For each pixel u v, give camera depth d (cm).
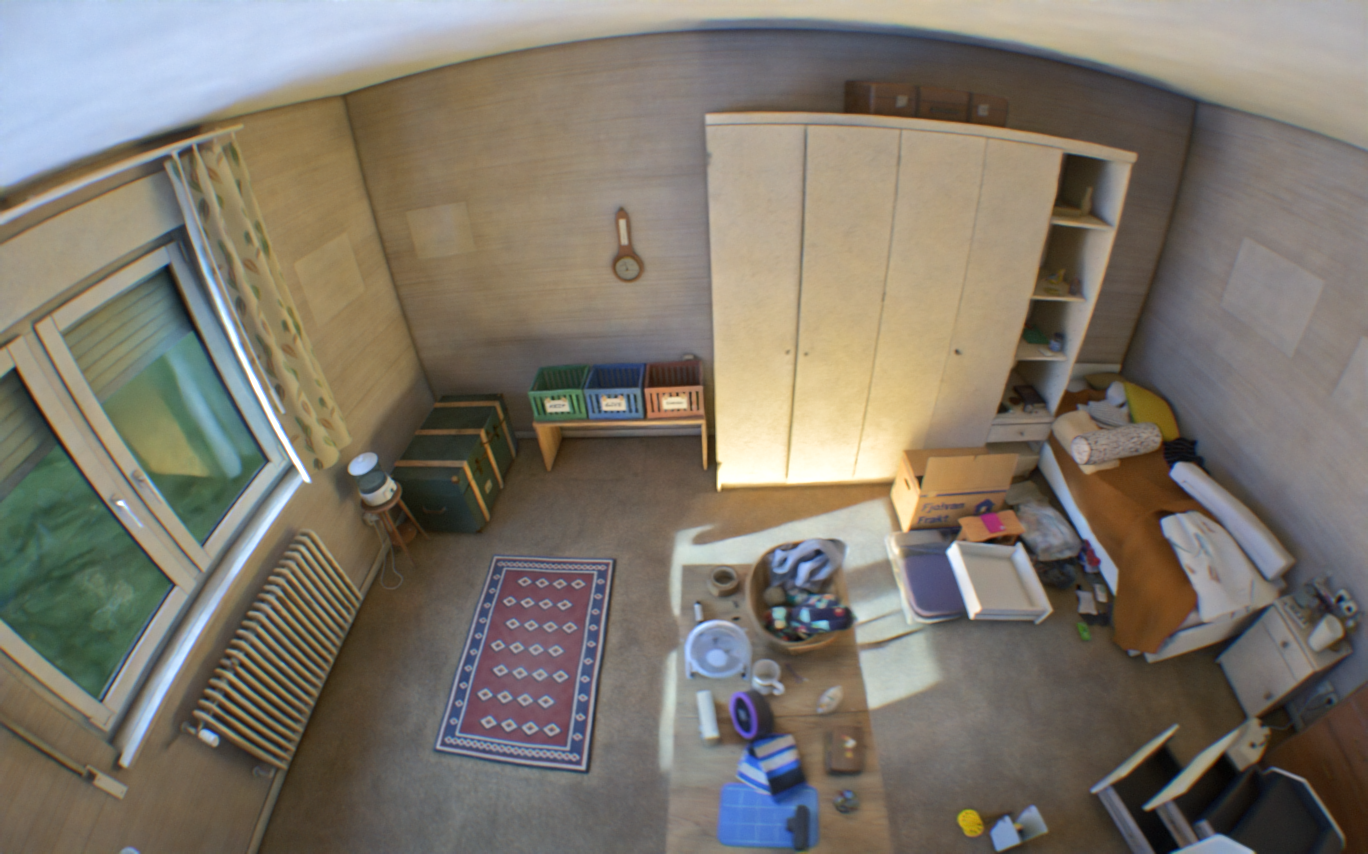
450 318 316.1
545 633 242.2
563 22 149.5
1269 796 82.8
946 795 164.4
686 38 217.6
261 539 181.3
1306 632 127.3
